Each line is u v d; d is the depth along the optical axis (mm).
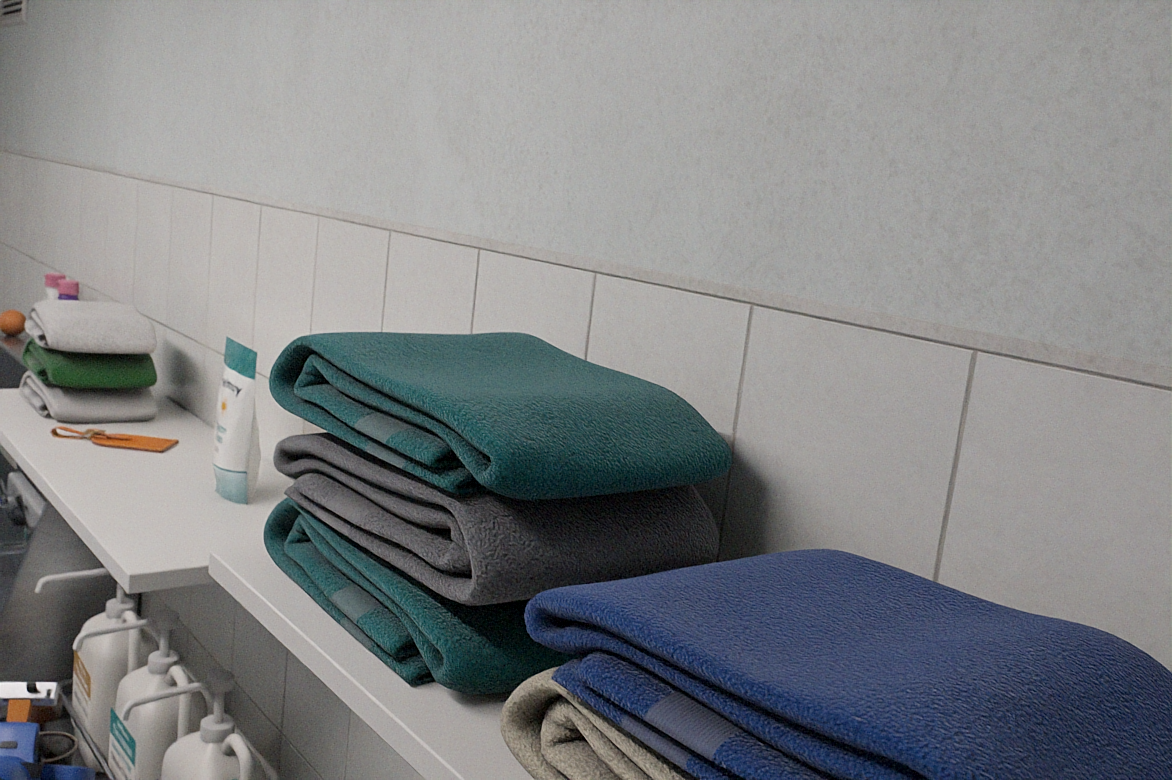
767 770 494
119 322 1723
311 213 1479
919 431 743
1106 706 518
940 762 434
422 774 664
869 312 772
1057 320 667
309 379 871
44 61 2619
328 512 835
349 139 1393
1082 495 656
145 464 1516
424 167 1249
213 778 1473
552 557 713
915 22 742
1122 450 637
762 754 504
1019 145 685
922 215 740
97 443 1579
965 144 714
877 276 769
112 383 1697
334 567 861
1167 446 617
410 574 739
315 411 844
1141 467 628
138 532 1249
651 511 794
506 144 1121
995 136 698
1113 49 638
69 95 2446
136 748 1648
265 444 1614
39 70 2659
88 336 1672
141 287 2060
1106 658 553
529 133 1090
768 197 847
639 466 748
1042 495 675
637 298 966
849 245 788
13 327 2661
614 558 746
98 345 1675
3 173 2989
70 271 2457
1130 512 634
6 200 2964
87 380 1676
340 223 1413
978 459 709
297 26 1509
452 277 1204
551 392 784
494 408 724
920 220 741
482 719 702
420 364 837
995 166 698
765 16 846
